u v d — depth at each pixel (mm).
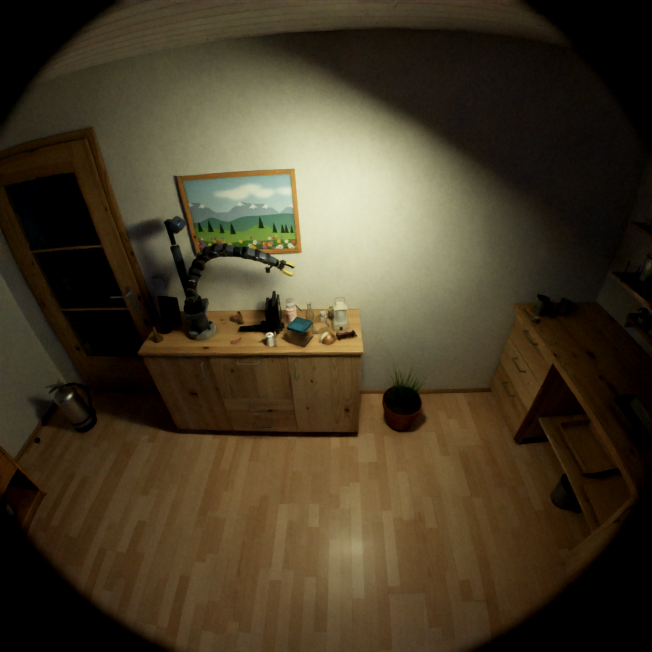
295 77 1466
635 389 1443
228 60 1426
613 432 1268
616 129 1471
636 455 1156
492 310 2185
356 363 1926
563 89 1403
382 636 1384
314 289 2145
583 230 1821
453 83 1445
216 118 1580
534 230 1844
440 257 1977
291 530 1856
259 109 1553
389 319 2262
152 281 2143
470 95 1469
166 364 1997
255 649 1347
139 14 751
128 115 1567
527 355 2026
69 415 2322
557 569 1520
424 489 2020
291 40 1374
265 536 1831
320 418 2240
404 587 1572
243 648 1349
